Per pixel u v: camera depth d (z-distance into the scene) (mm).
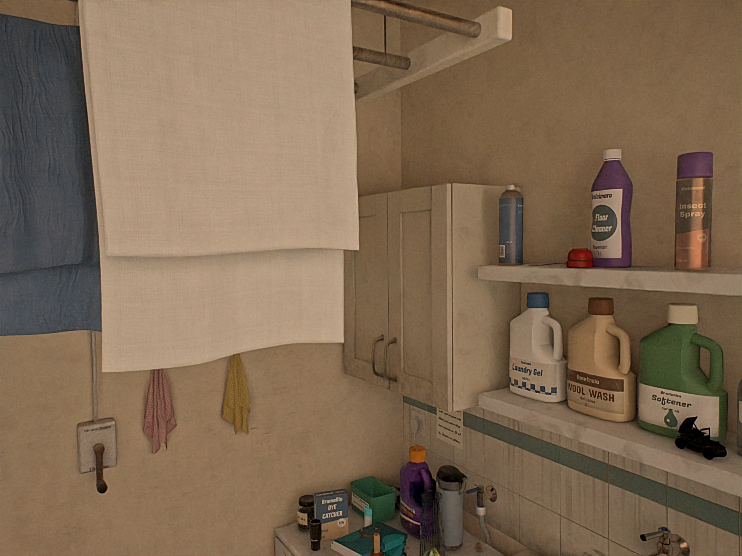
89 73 416
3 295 646
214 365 1894
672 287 1114
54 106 636
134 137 428
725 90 1253
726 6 1247
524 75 1722
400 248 1780
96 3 419
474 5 1892
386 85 797
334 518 1909
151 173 434
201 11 462
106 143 423
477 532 1985
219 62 469
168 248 442
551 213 1655
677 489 1373
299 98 503
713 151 1277
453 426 2057
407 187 2247
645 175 1411
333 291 560
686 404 1192
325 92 521
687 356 1208
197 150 461
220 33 470
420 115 2158
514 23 1748
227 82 473
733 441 1203
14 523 1608
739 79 1229
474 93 1906
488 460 1912
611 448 1243
